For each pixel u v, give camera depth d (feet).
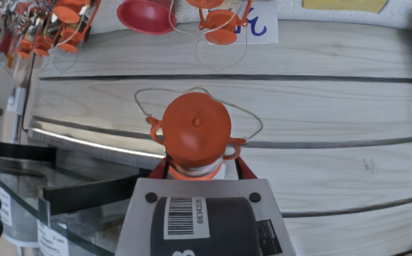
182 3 1.096
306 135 0.992
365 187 0.868
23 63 1.590
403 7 0.899
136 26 1.092
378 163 0.892
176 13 1.187
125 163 0.967
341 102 1.013
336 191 0.888
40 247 0.463
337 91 1.032
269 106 1.058
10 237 0.441
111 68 1.258
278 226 0.270
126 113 1.149
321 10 1.075
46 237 0.476
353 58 1.071
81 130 1.160
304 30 1.156
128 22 1.044
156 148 1.066
